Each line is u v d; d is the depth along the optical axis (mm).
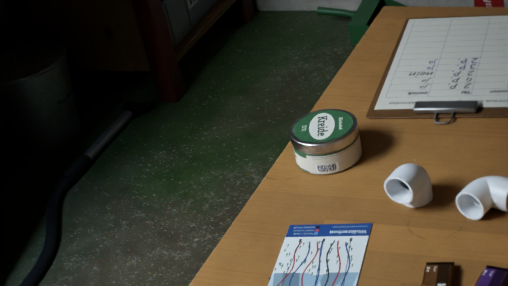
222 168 2905
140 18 3155
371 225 1270
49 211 2836
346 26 3513
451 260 1183
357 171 1380
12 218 2906
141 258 2619
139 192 2887
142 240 2686
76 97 3477
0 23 3363
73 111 3219
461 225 1234
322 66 3300
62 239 2764
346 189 1349
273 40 3534
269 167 2859
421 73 1561
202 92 3317
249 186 2799
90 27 3288
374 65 1621
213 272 1257
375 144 1427
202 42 3638
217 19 3503
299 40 3493
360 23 3349
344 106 1532
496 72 1518
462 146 1378
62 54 3116
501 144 1362
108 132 3147
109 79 3541
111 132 3152
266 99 3191
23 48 3189
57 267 2658
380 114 1486
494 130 1394
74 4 3260
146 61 3274
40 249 2744
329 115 1417
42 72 3050
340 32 3483
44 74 3061
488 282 1116
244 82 3316
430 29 1679
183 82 3404
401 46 1648
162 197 2841
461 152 1366
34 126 3143
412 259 1200
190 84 3382
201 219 2713
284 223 1314
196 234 2660
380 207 1300
